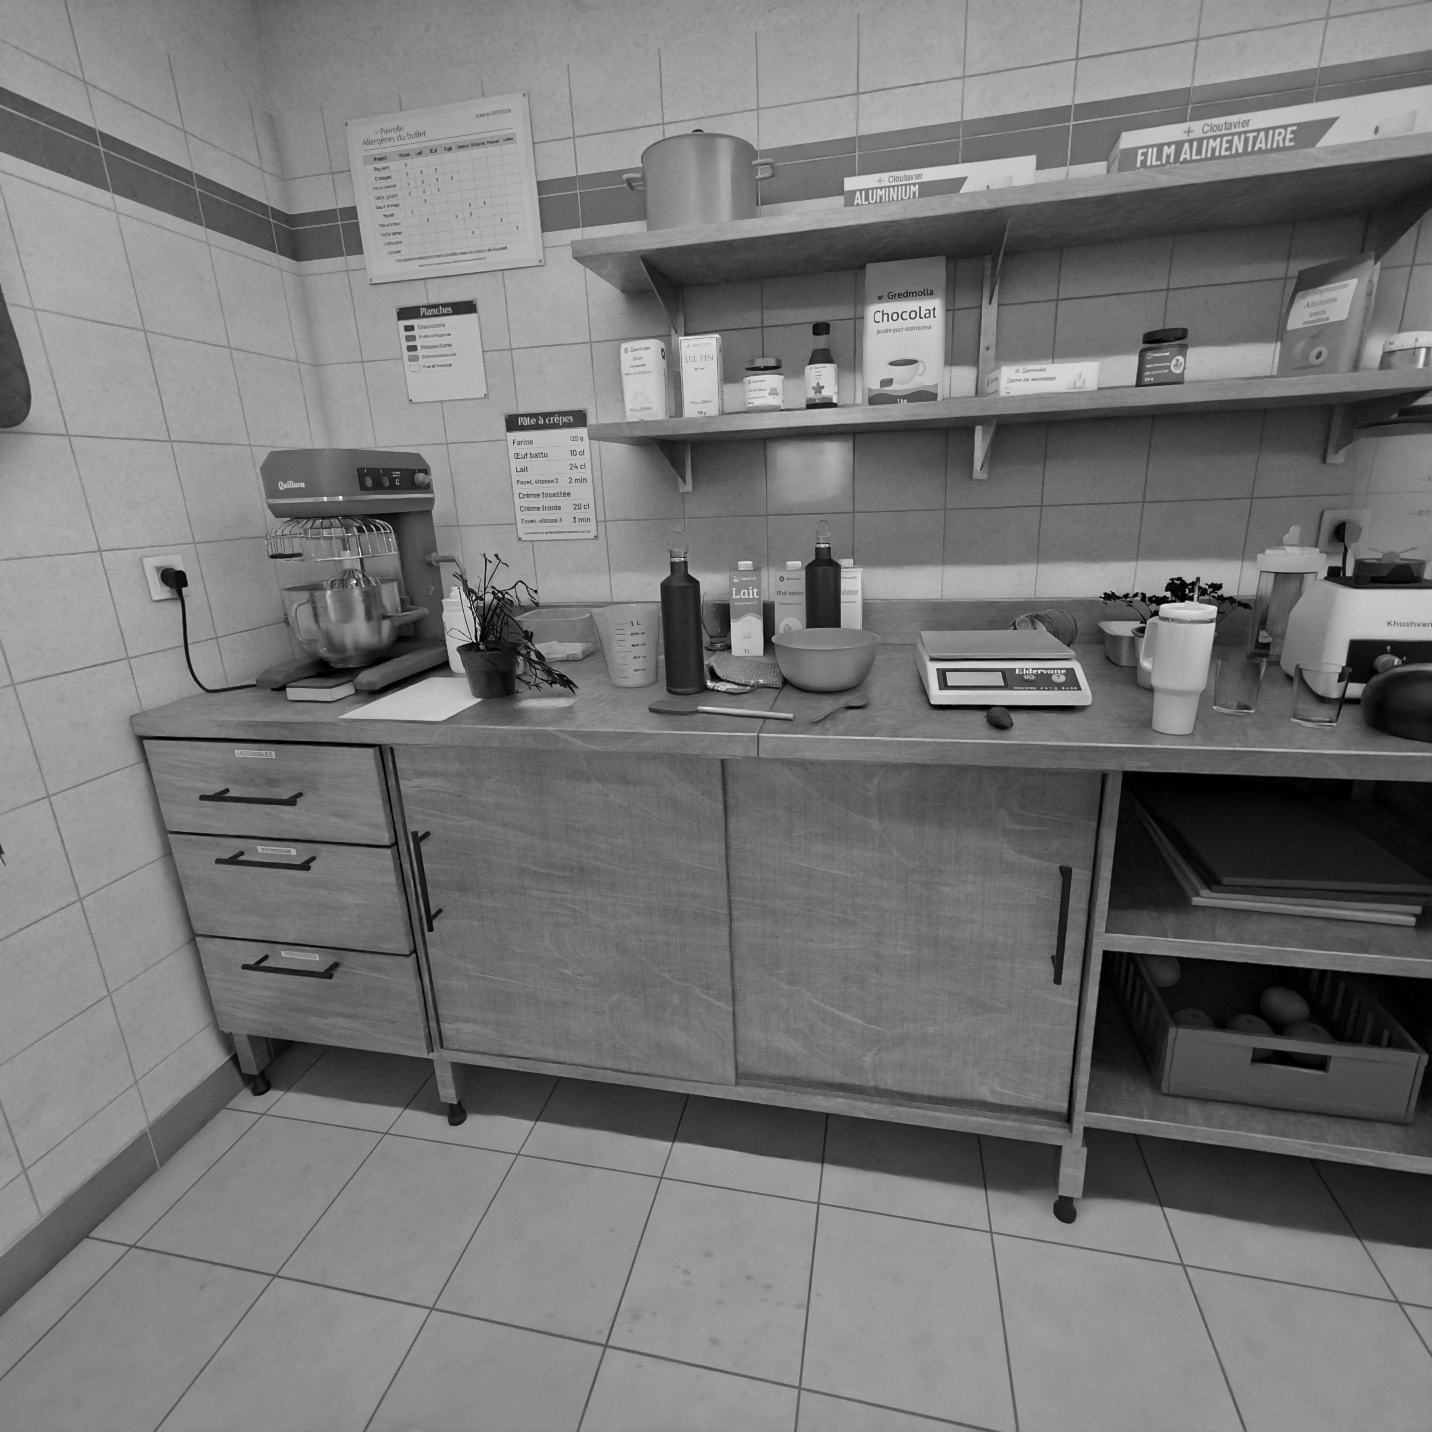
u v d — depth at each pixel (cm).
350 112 172.4
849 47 149.1
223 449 165.0
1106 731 111.8
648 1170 147.8
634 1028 142.2
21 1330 124.7
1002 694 122.7
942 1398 109.7
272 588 178.6
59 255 132.5
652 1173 147.2
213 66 161.4
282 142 177.5
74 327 135.1
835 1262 129.1
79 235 135.7
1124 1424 106.0
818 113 153.2
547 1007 145.3
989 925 123.2
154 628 150.4
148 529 148.9
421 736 130.9
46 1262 133.4
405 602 171.6
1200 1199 137.6
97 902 140.9
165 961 154.3
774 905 130.7
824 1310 121.8
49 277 131.0
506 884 139.2
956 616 172.3
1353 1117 124.2
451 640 164.1
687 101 157.5
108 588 141.6
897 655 165.7
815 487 173.4
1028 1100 130.7
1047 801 115.5
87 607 138.0
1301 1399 108.2
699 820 126.9
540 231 170.2
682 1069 142.4
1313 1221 133.0
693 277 159.0
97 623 139.7
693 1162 149.2
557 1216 139.4
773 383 148.4
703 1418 108.5
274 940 152.0
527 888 138.5
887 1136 153.2
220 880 150.5
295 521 148.9
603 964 139.6
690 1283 126.7
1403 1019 145.6
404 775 137.3
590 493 184.9
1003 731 113.7
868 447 168.6
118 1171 145.3
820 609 155.0
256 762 140.3
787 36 150.7
